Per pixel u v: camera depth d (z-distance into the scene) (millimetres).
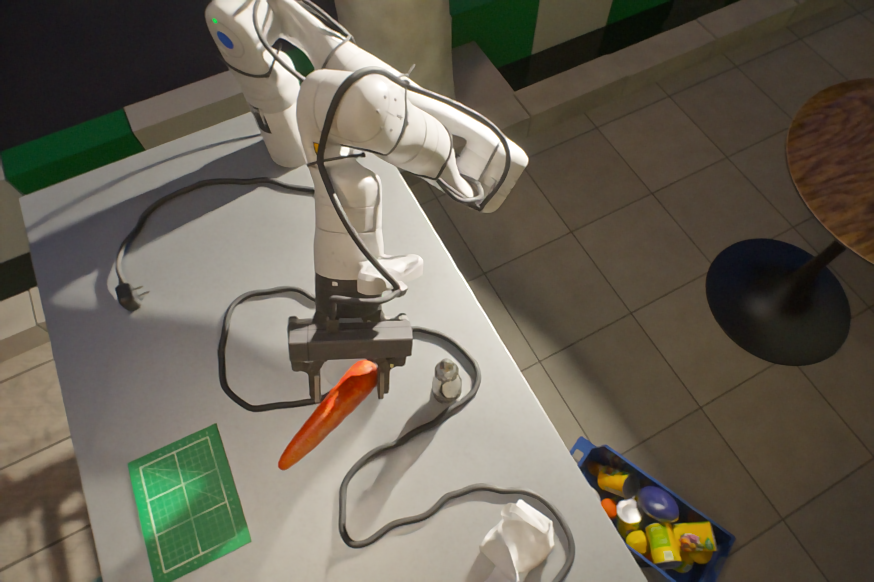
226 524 793
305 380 890
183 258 990
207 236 1010
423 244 1002
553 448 843
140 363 903
